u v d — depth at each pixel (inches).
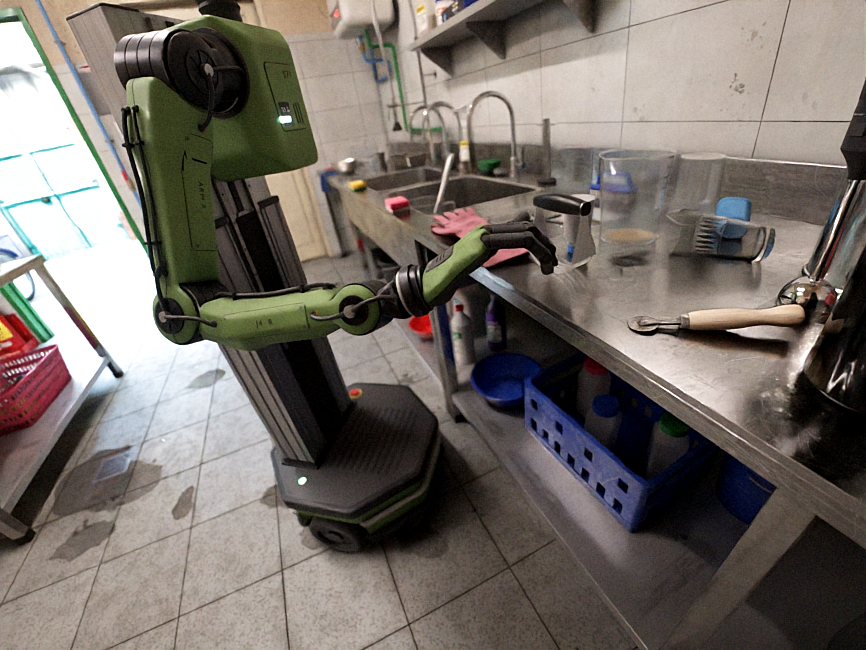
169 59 15.97
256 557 41.11
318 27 101.01
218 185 26.73
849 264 18.02
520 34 51.17
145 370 81.88
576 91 46.07
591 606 33.01
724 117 31.65
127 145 16.75
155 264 18.58
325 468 39.65
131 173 97.19
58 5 76.45
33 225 206.77
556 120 51.23
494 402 48.22
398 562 39.07
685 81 33.58
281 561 40.44
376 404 47.79
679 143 36.44
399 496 38.42
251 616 35.57
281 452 40.03
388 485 36.90
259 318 18.14
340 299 16.95
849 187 14.92
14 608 37.80
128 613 36.62
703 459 32.89
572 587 34.69
